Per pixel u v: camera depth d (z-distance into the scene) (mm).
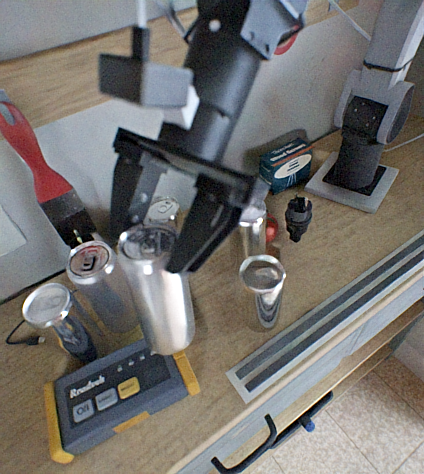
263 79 572
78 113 434
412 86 461
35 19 356
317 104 691
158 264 266
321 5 526
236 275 508
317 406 1059
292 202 498
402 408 1170
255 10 222
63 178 437
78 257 383
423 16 412
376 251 521
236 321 464
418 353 1180
